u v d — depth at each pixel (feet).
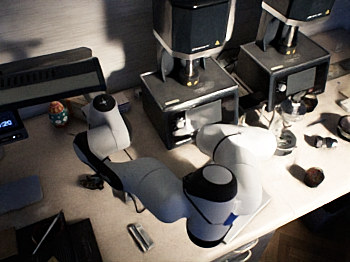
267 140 3.250
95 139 3.070
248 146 3.243
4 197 4.200
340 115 5.349
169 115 4.430
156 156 4.735
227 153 2.990
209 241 2.505
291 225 7.313
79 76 2.610
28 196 4.212
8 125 4.342
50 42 4.576
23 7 4.105
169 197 2.401
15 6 4.056
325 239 7.091
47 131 5.064
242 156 2.881
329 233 7.187
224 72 4.939
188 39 3.780
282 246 6.977
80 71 2.645
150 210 2.498
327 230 7.235
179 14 3.592
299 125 5.186
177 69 4.889
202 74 4.901
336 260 6.777
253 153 3.265
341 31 7.193
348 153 4.794
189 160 4.687
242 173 2.680
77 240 3.773
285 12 4.546
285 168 4.599
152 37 5.280
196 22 3.635
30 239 3.846
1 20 4.095
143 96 5.058
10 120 4.315
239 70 5.687
